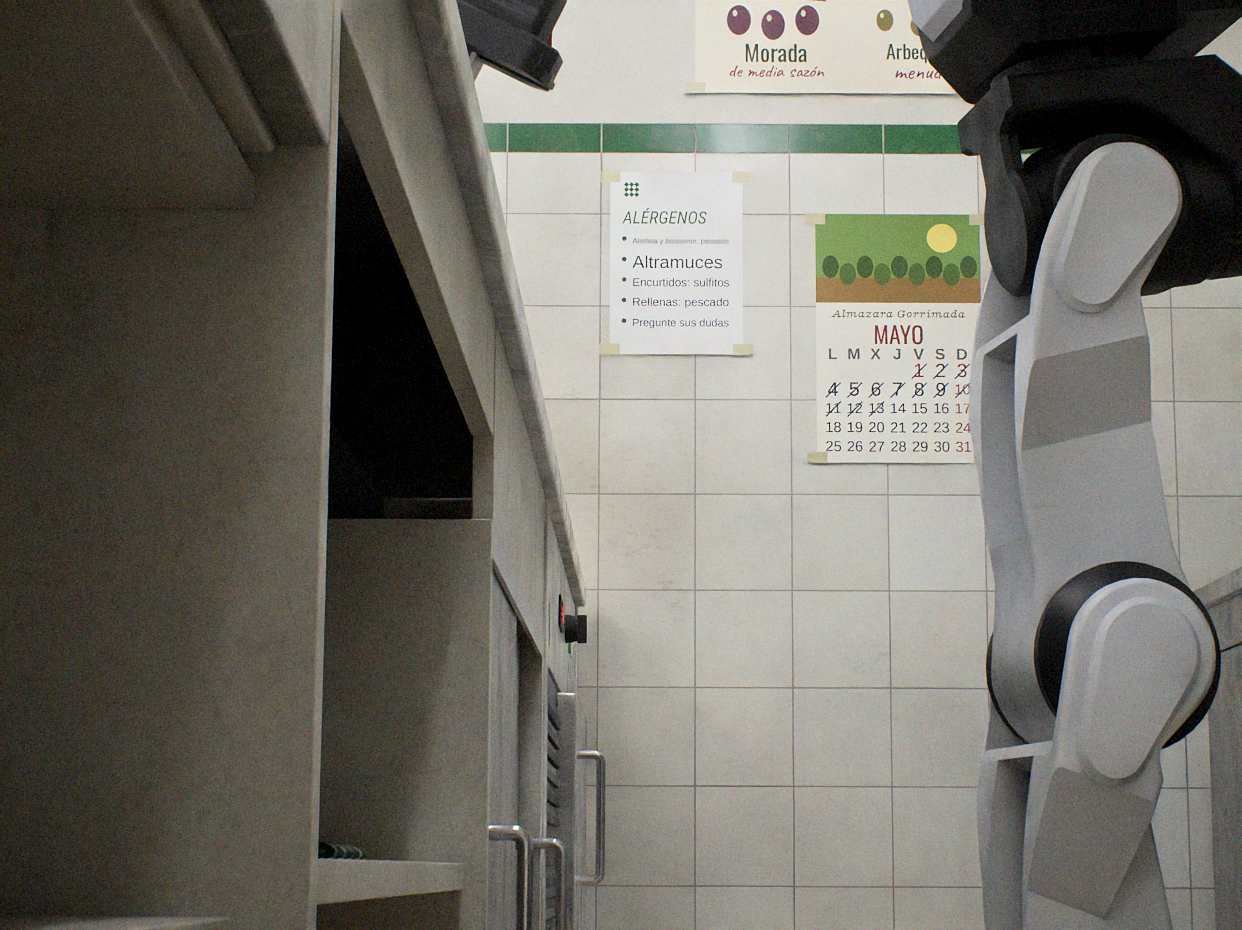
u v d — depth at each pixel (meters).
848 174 3.844
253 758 0.809
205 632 0.816
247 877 0.802
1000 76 1.914
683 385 3.785
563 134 3.856
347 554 1.717
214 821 0.805
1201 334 3.798
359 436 2.246
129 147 0.769
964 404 3.775
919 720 3.694
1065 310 1.814
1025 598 1.826
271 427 0.828
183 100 0.722
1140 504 1.829
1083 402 1.823
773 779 3.679
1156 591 1.776
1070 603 1.786
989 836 1.860
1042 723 1.822
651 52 3.882
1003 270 1.917
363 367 1.936
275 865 0.802
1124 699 1.748
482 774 1.690
